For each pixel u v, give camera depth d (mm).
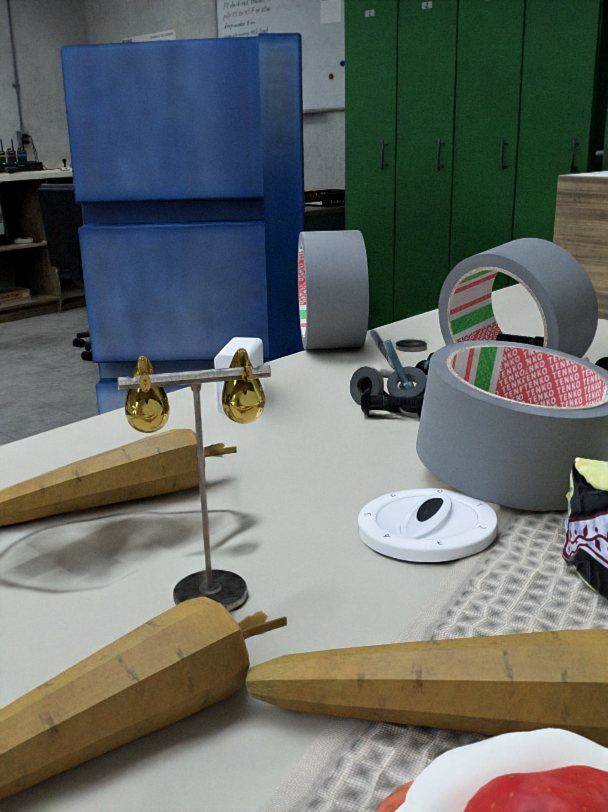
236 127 1729
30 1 5079
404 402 494
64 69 1685
